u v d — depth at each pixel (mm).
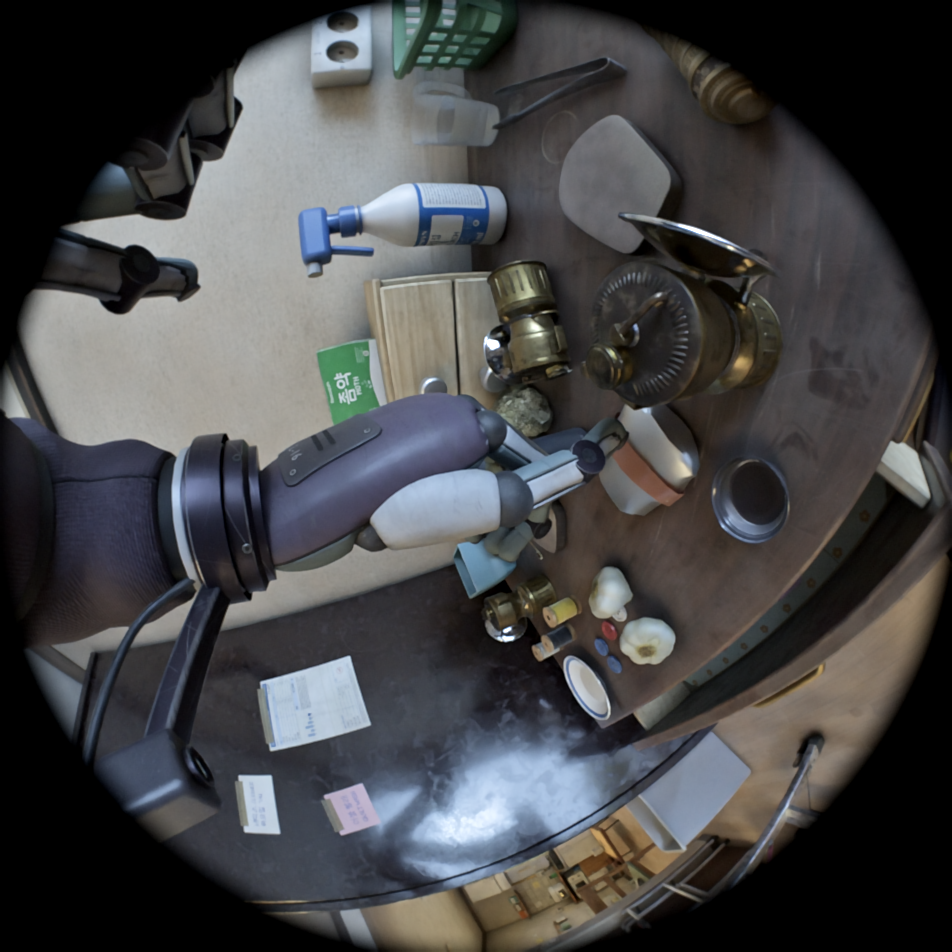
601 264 190
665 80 64
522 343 243
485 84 177
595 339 111
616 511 262
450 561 723
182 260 64
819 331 78
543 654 425
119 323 206
